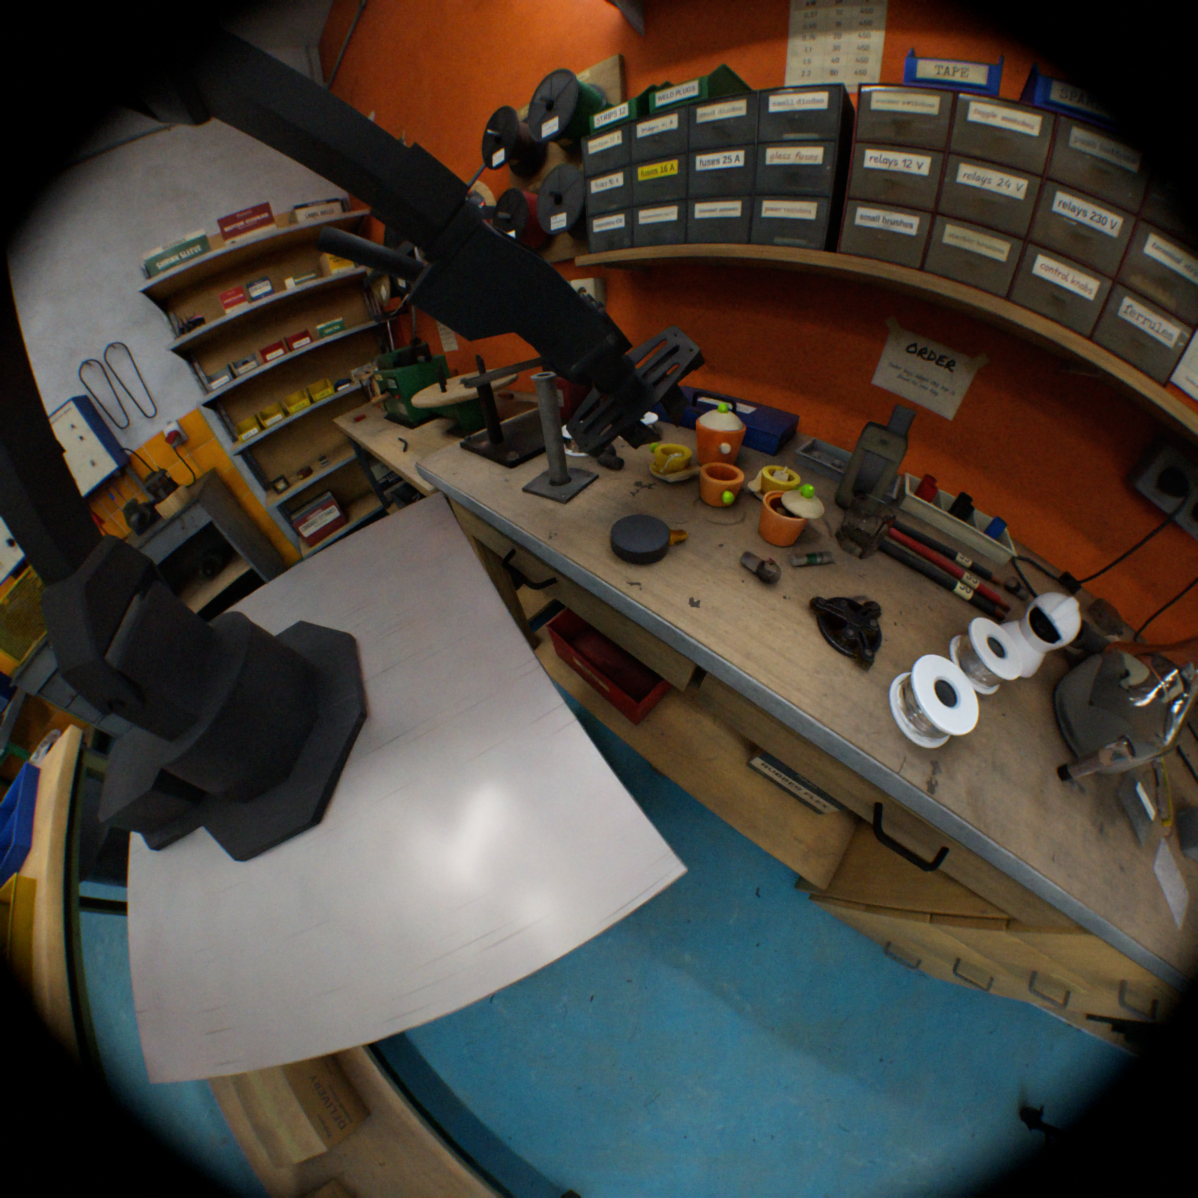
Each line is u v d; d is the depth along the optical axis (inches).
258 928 3.86
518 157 15.64
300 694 7.19
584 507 16.01
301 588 11.74
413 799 6.62
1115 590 8.89
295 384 50.80
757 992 20.74
